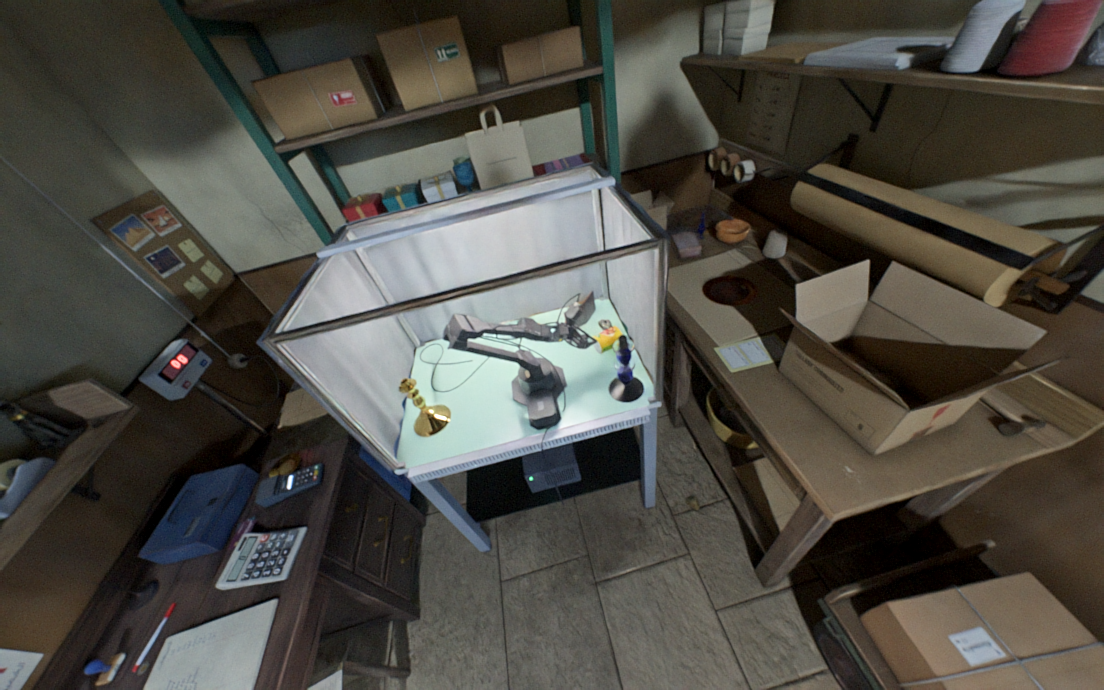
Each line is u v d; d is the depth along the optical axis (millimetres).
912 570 1081
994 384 701
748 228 1741
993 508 1124
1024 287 793
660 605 1465
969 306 855
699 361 1445
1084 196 779
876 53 909
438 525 1873
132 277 1361
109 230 1314
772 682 1253
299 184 1313
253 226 1736
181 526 1115
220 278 1734
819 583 1427
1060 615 892
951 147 980
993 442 909
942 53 851
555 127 1742
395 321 1479
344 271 1176
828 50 1044
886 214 1000
